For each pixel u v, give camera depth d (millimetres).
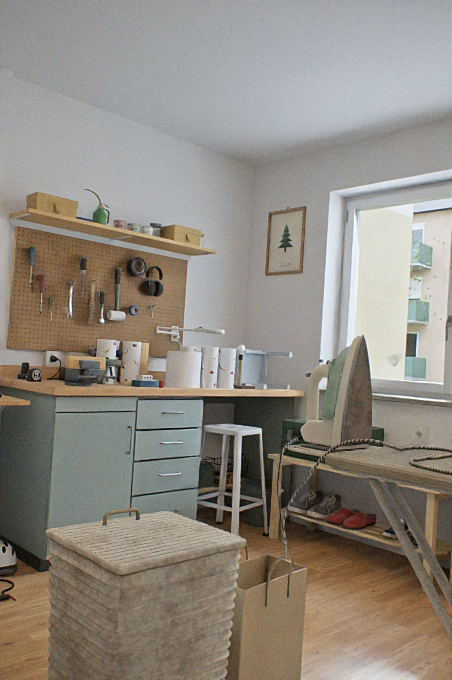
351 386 1394
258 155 4298
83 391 2898
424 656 2251
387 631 2450
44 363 3419
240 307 4499
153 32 2729
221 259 4354
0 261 3247
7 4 2567
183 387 3412
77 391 2876
